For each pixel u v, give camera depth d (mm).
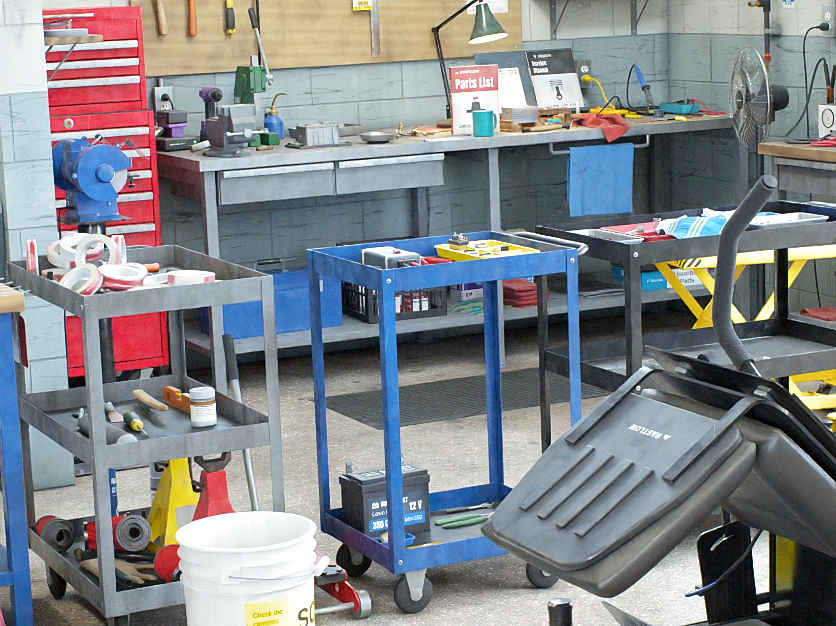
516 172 8566
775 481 3172
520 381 7537
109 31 7235
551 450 3403
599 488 3204
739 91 7794
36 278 4804
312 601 4331
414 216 8349
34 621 4953
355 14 8126
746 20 8258
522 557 3238
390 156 7511
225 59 7911
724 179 8525
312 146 7454
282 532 4455
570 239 5253
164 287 4528
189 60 7848
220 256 8034
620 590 3060
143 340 7397
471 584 5109
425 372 7805
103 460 4517
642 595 4966
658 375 3457
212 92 7606
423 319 7818
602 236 5412
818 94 7880
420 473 5122
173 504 4982
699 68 8603
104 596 4562
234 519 4464
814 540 3330
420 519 5138
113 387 5219
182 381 5295
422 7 8251
